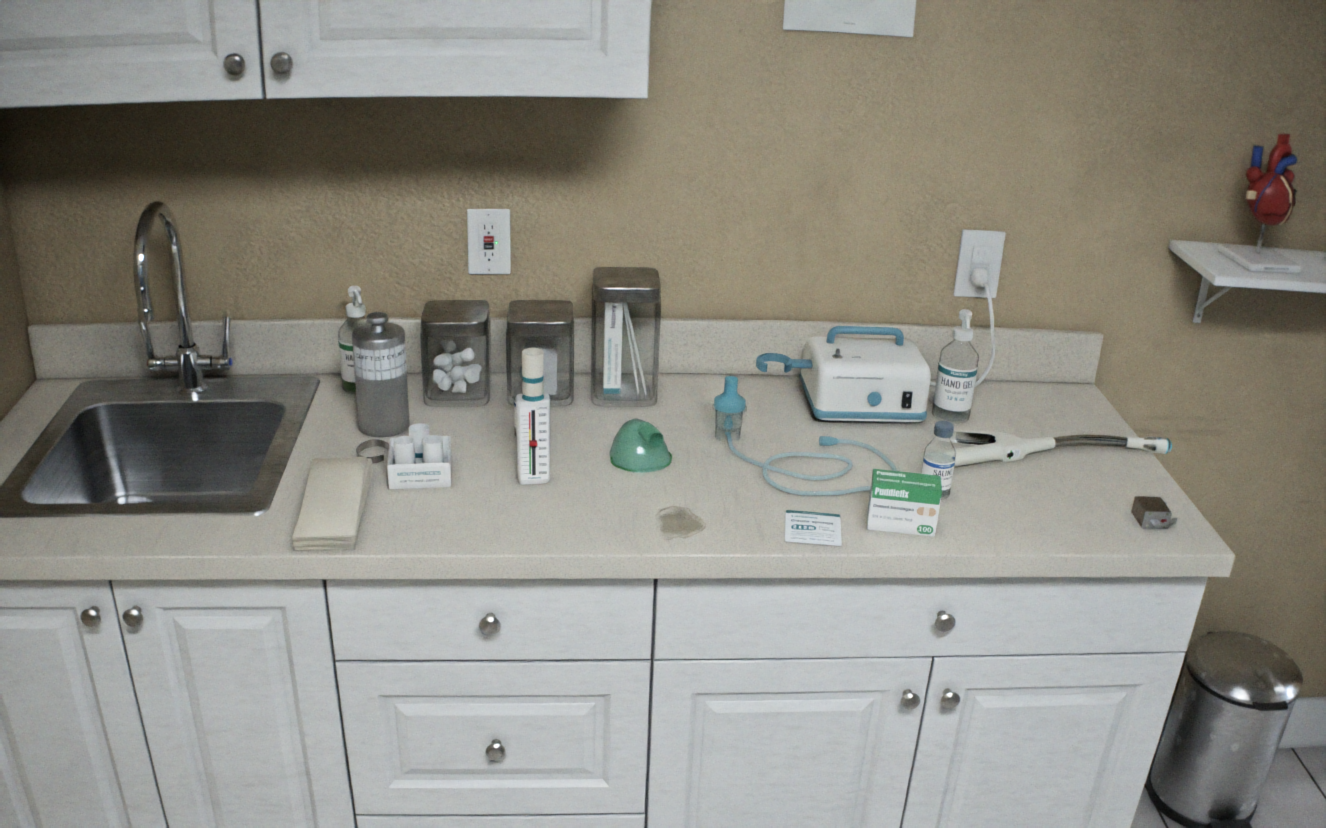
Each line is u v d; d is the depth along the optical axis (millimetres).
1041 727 2032
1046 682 1983
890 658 1936
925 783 2073
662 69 2036
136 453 2168
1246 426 2469
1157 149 2159
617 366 2172
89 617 1755
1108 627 1937
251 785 1972
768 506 1905
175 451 2174
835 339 2202
